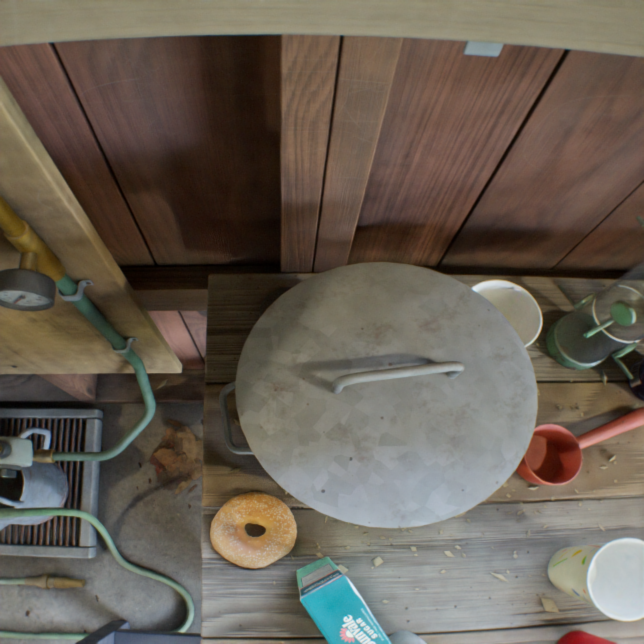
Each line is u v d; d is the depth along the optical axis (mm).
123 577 1335
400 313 453
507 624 563
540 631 561
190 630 1305
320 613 400
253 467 604
